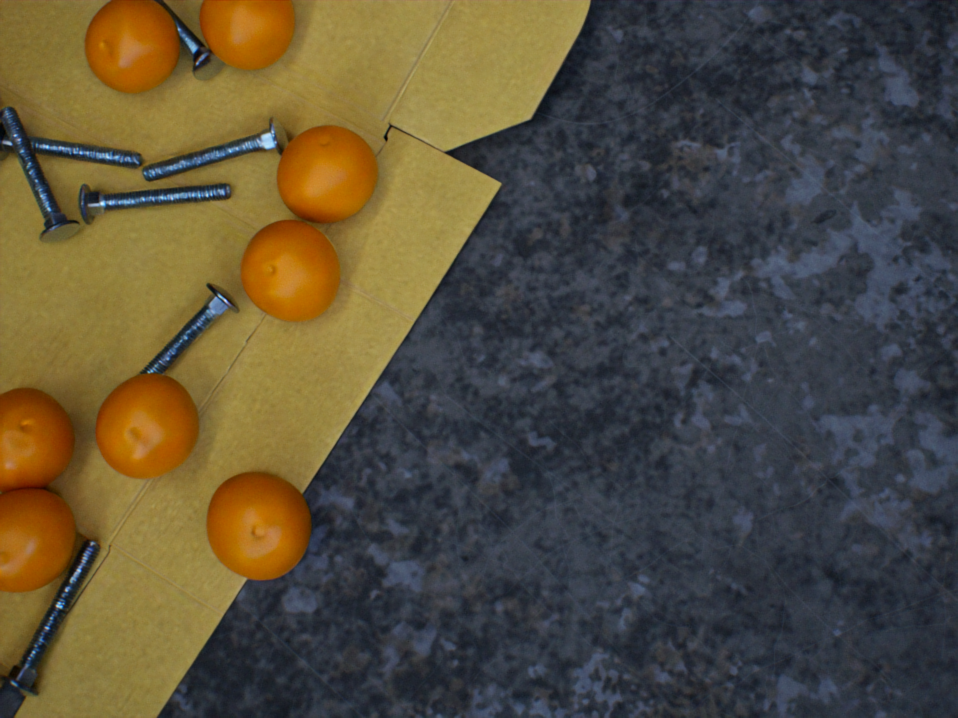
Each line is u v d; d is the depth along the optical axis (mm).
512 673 770
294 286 794
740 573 779
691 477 797
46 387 832
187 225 857
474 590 785
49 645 786
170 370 830
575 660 770
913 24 876
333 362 825
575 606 779
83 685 778
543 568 786
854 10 881
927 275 826
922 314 818
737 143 858
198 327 825
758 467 797
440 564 790
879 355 812
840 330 818
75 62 894
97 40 844
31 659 771
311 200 812
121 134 878
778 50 876
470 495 801
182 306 842
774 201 845
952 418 799
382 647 778
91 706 774
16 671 769
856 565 777
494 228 850
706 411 808
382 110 867
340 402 818
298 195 812
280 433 815
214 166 867
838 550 780
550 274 839
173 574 794
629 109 869
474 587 785
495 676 770
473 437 811
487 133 852
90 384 831
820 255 833
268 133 853
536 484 801
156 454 773
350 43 876
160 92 884
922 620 766
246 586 793
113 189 867
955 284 823
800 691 758
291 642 782
